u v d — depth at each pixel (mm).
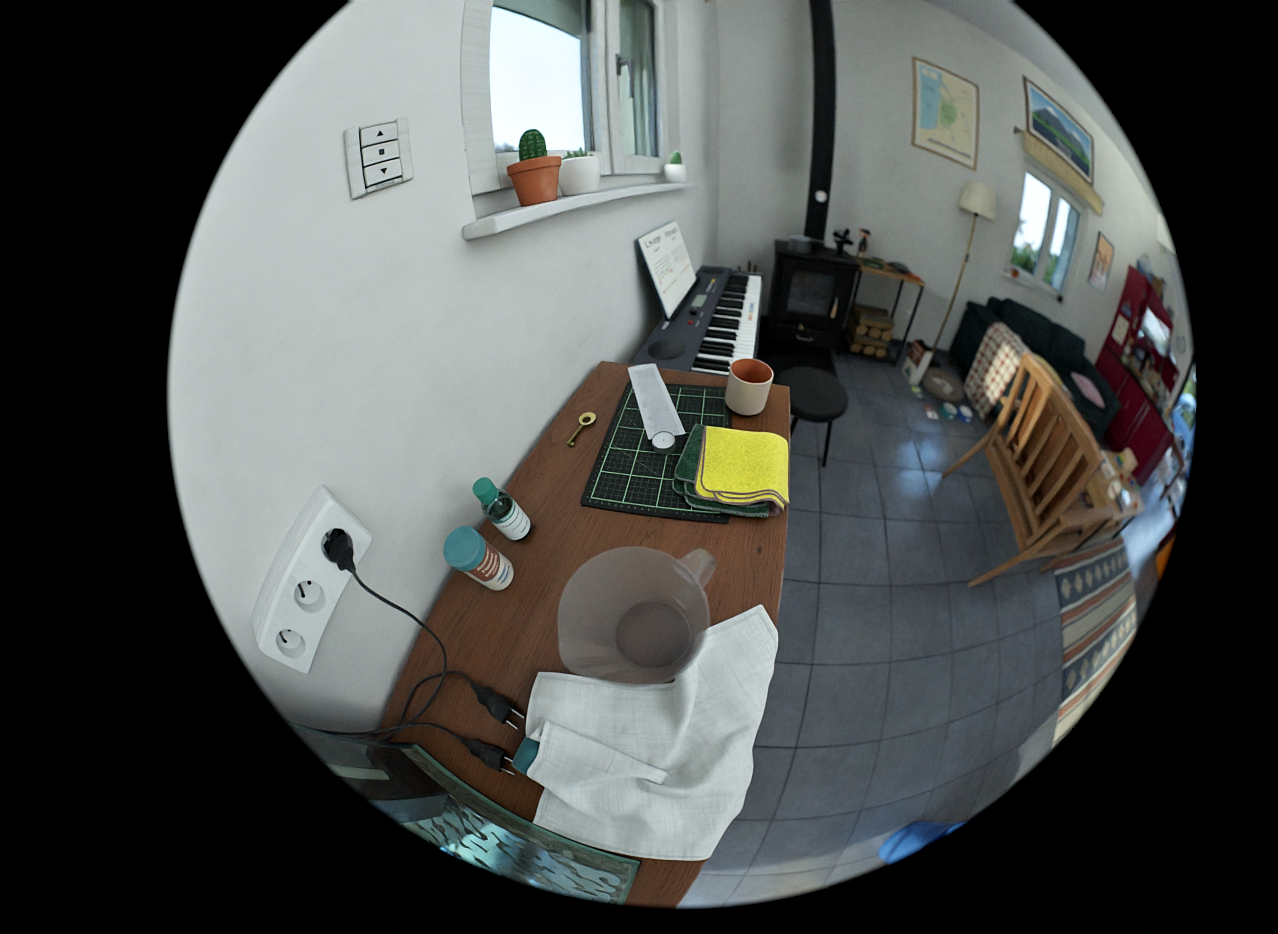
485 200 369
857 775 322
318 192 93
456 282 311
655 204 908
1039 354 1424
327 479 159
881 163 1508
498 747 137
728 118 1627
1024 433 771
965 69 614
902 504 1200
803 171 1754
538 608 295
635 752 154
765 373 559
